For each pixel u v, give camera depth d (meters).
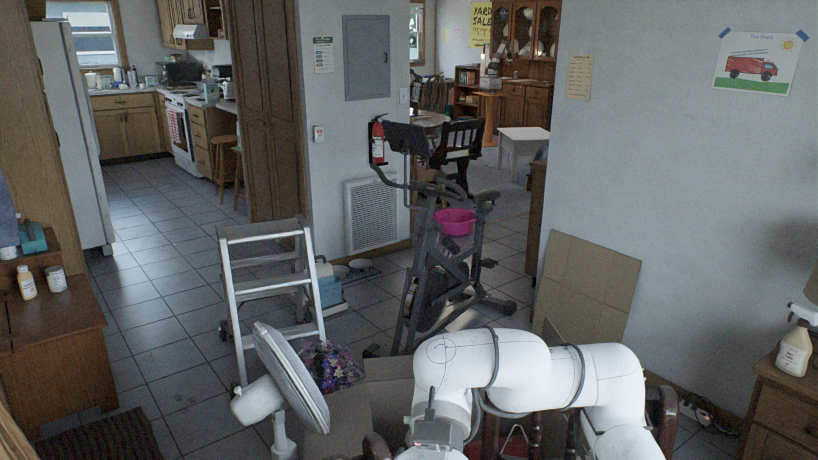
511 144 6.200
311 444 1.860
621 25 2.459
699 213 2.362
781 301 2.177
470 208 5.324
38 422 2.380
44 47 3.616
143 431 2.417
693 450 2.333
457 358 0.666
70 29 3.673
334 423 1.926
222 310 3.453
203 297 3.614
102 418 2.517
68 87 3.759
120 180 6.242
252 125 4.353
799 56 1.953
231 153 5.855
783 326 2.191
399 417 2.176
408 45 3.862
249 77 4.171
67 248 3.268
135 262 4.134
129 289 3.721
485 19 8.927
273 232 2.638
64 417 2.523
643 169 2.526
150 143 7.016
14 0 2.794
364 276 3.900
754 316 2.272
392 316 3.385
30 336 2.316
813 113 1.957
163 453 2.314
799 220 2.065
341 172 3.830
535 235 3.624
